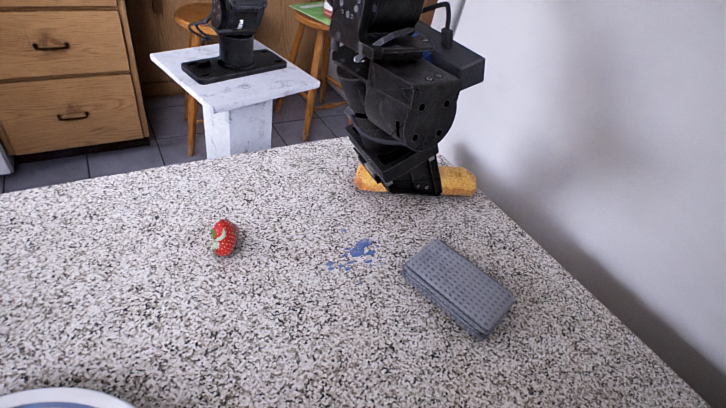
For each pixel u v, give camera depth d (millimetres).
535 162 598
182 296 358
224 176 490
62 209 405
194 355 321
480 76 383
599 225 535
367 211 490
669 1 412
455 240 480
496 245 487
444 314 397
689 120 421
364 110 400
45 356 298
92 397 261
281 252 417
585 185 539
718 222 419
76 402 258
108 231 396
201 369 314
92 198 424
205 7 1744
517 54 583
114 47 1500
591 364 384
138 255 382
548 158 578
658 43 429
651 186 469
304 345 345
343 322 369
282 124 2292
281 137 2197
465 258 432
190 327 338
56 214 399
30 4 1287
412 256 448
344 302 386
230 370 317
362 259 431
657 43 430
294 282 392
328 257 424
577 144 536
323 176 526
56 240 376
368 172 476
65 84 1494
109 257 374
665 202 459
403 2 331
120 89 1610
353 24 338
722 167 405
